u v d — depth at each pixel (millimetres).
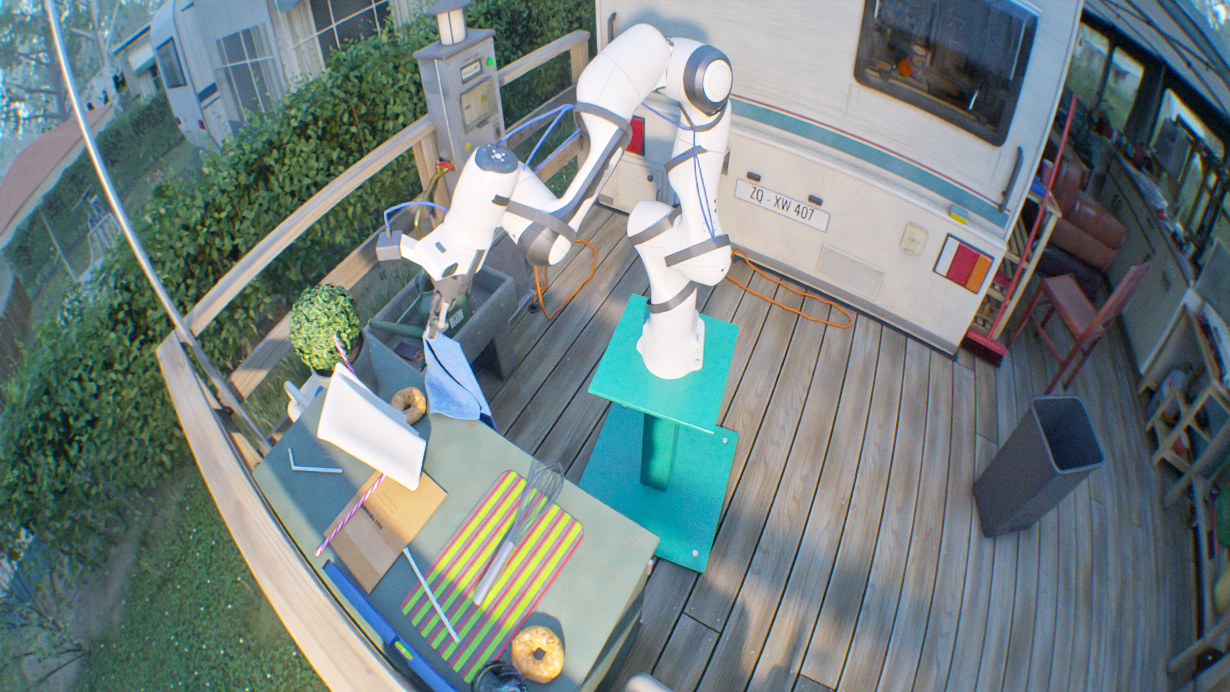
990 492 1362
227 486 680
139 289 1823
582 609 725
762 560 1457
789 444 1730
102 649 1285
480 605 713
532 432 1824
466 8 3352
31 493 1100
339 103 2802
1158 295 1428
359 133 3048
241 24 2932
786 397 1868
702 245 928
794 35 1670
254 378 1242
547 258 743
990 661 1057
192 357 2096
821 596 1352
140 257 754
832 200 1943
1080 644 935
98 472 1501
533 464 903
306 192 2630
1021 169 1330
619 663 1177
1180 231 1387
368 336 1603
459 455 918
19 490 899
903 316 2023
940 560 1348
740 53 1858
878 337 2045
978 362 1901
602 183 760
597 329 2149
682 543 1508
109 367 1679
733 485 1644
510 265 2094
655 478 1596
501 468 898
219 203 2202
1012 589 1197
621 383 1208
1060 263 2168
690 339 1162
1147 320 1546
